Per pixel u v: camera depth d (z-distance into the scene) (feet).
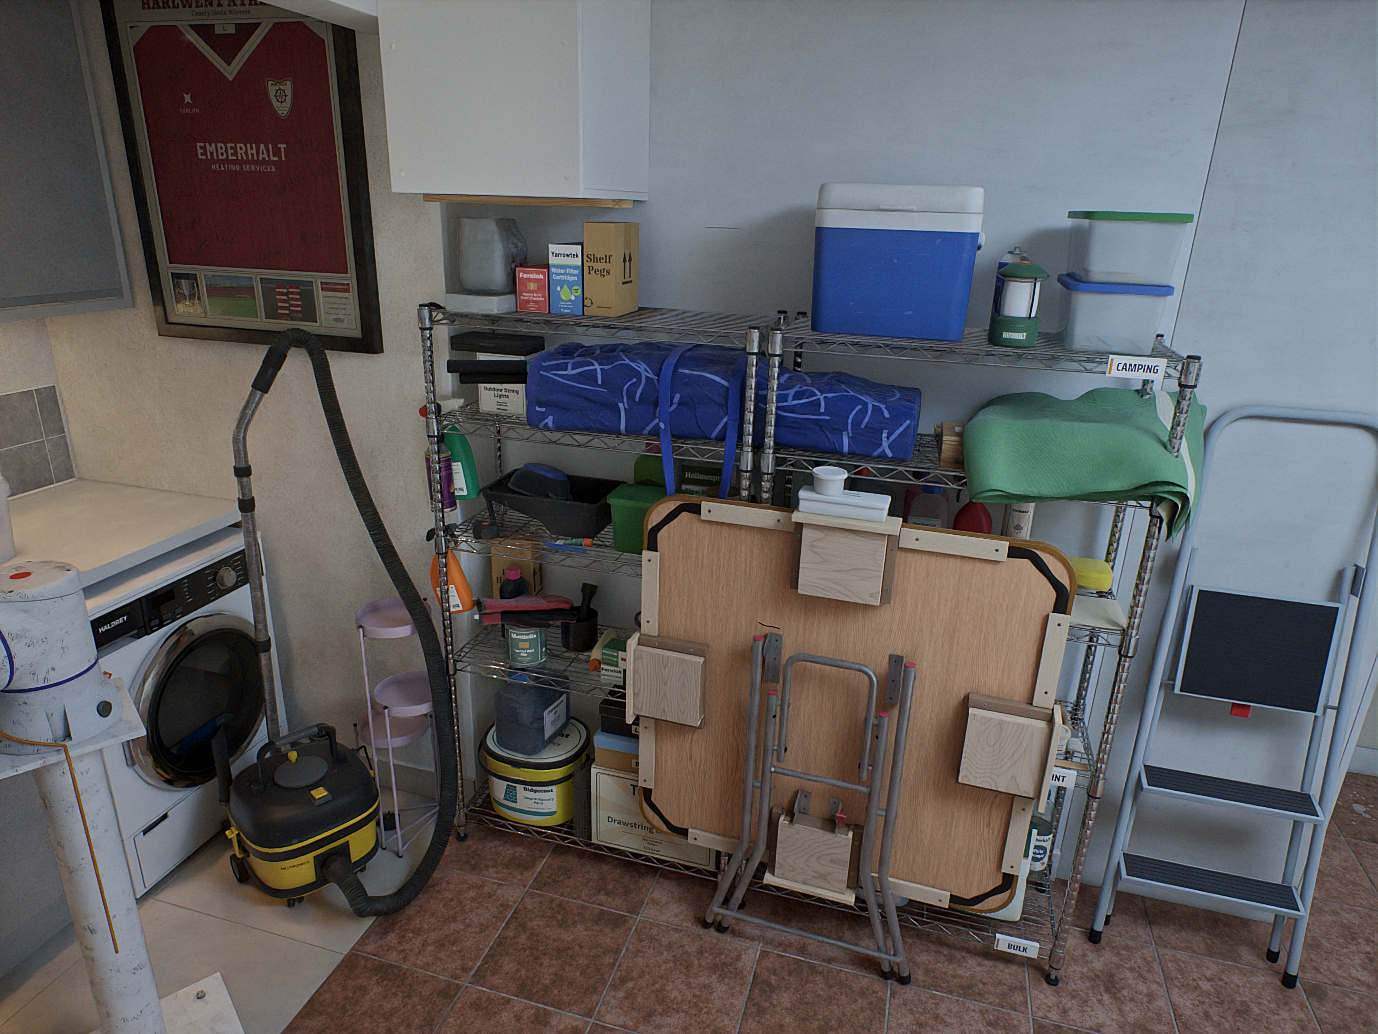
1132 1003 6.877
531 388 6.481
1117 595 7.165
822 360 7.225
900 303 5.885
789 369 6.856
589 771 7.767
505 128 5.912
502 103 5.864
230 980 6.830
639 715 7.089
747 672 6.742
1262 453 6.528
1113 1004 6.863
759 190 6.936
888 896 6.751
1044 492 5.711
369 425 7.760
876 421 6.049
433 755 8.590
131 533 7.562
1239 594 6.664
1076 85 6.112
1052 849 7.817
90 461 8.859
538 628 7.450
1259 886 7.010
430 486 7.270
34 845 6.736
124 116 7.317
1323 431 6.369
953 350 6.215
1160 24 5.867
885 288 5.879
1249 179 6.008
